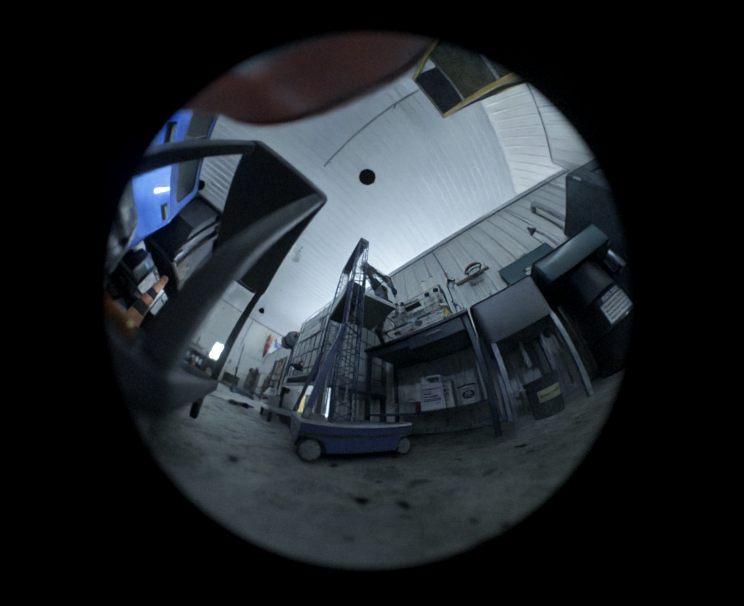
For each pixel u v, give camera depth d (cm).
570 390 36.9
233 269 14.5
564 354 54.7
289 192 41.6
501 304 80.0
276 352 704.7
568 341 35.6
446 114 46.8
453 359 140.0
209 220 149.0
